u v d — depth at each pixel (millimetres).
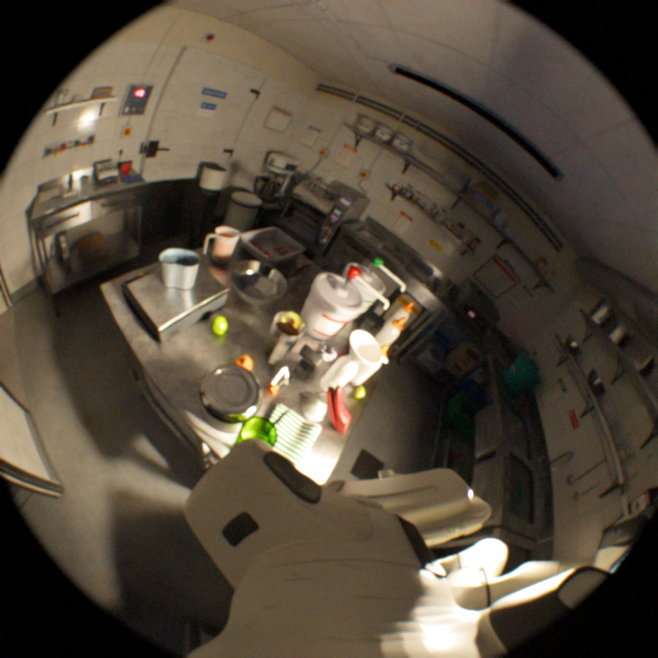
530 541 589
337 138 2316
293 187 2893
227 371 515
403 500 126
